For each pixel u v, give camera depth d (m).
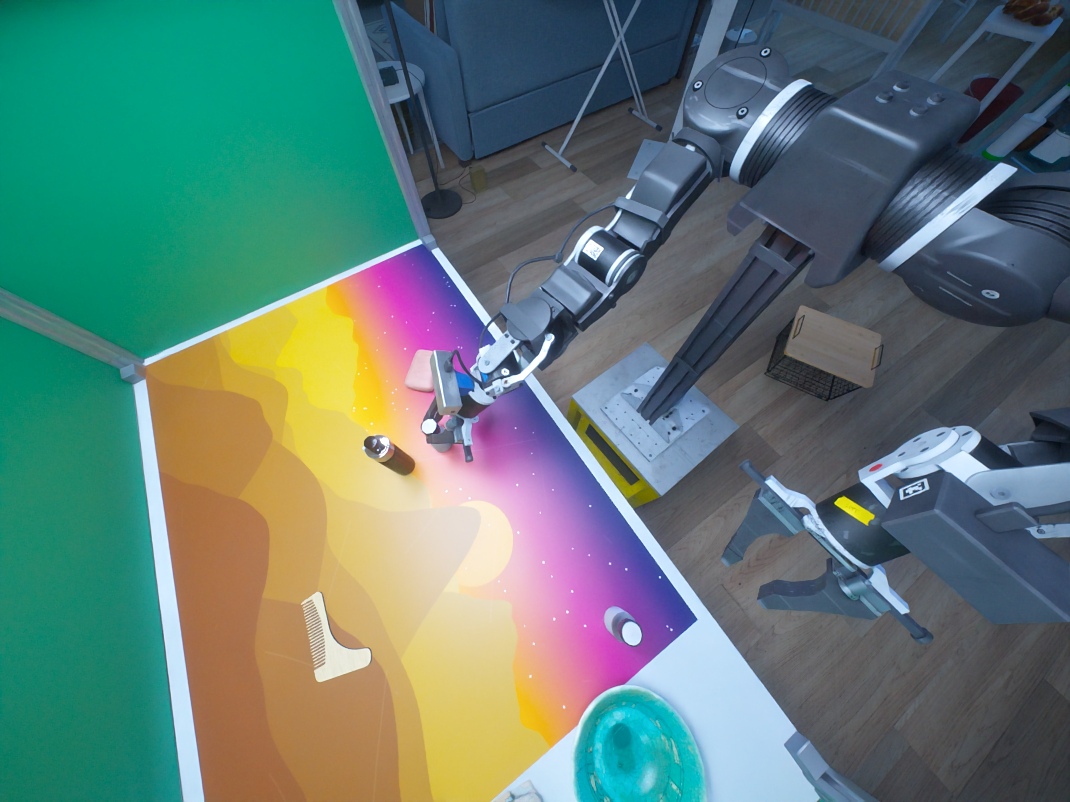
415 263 0.879
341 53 0.572
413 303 0.820
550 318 0.430
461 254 1.961
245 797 0.452
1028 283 0.272
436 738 0.473
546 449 0.651
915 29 2.310
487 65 1.904
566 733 0.471
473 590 0.551
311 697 0.497
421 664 0.510
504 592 0.548
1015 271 0.273
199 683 0.507
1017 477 0.216
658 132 2.449
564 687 0.493
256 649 0.524
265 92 0.559
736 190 2.141
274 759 0.468
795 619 1.151
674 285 1.813
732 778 0.448
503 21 1.794
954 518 0.191
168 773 0.455
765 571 1.216
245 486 0.636
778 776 0.448
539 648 0.515
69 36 0.430
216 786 0.458
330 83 0.593
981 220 0.287
